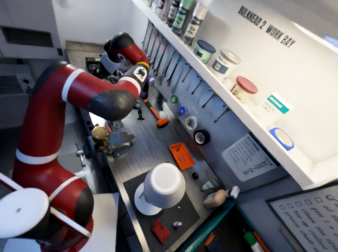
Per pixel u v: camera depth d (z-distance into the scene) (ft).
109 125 3.373
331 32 1.577
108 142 2.656
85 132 6.026
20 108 5.036
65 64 1.204
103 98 1.251
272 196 2.496
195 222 2.820
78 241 2.159
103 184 5.138
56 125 1.408
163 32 2.737
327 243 2.018
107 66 2.708
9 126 5.050
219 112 2.874
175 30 2.806
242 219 2.971
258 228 2.855
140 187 2.756
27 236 0.941
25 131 1.313
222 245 2.457
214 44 2.688
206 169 3.551
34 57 3.405
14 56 3.201
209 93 3.019
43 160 1.510
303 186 1.557
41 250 2.020
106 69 2.923
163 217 2.649
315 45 1.693
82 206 1.623
